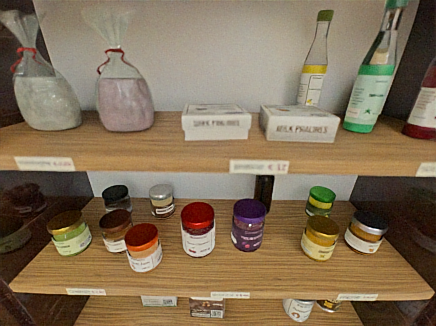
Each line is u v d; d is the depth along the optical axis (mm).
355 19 479
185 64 529
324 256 469
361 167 284
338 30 489
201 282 437
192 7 474
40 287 424
